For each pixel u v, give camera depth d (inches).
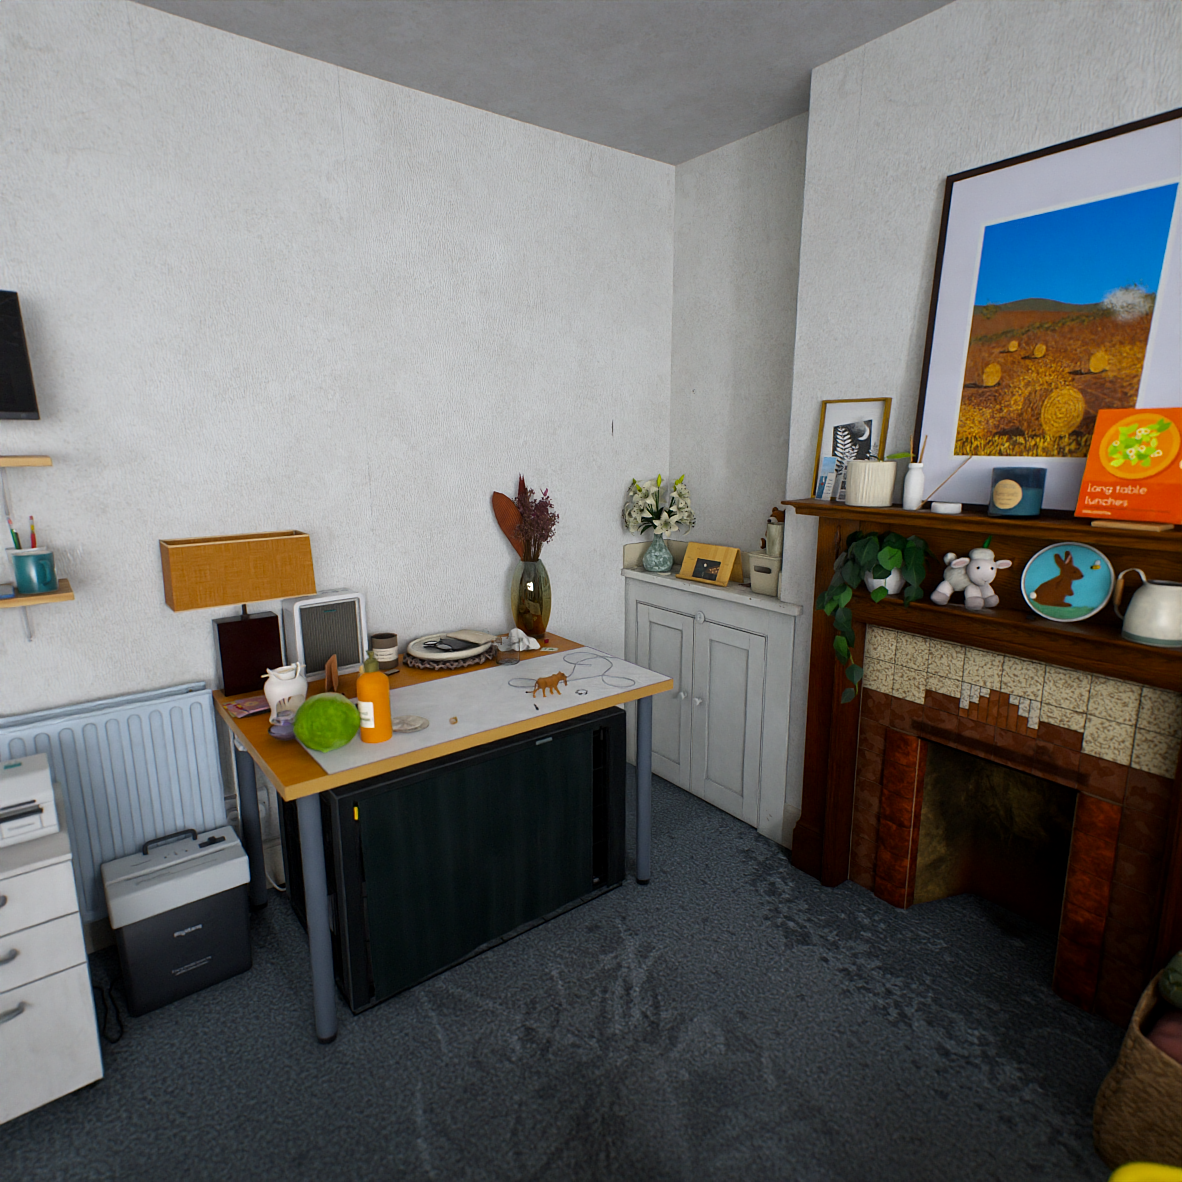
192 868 79.12
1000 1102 68.01
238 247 85.16
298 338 90.52
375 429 98.06
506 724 78.77
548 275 109.97
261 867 93.80
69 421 78.52
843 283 89.67
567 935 89.44
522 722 79.90
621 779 94.98
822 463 93.78
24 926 62.28
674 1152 63.14
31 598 71.45
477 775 81.26
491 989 81.03
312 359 91.88
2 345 69.71
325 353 92.69
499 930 86.51
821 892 97.63
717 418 120.63
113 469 81.48
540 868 88.77
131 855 81.30
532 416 112.33
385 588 102.63
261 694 88.41
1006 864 93.77
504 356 107.78
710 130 106.88
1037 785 87.24
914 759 90.00
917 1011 78.12
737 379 116.29
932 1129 65.36
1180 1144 57.98
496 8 76.48
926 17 78.65
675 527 119.96
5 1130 66.32
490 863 84.05
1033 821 89.75
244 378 87.68
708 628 114.48
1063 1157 63.21
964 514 76.02
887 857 94.52
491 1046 73.70
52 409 77.53
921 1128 65.43
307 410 92.51
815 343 93.75
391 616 103.87
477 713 81.88
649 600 124.73
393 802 75.40
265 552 86.06
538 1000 79.44
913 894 94.75
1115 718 72.71
